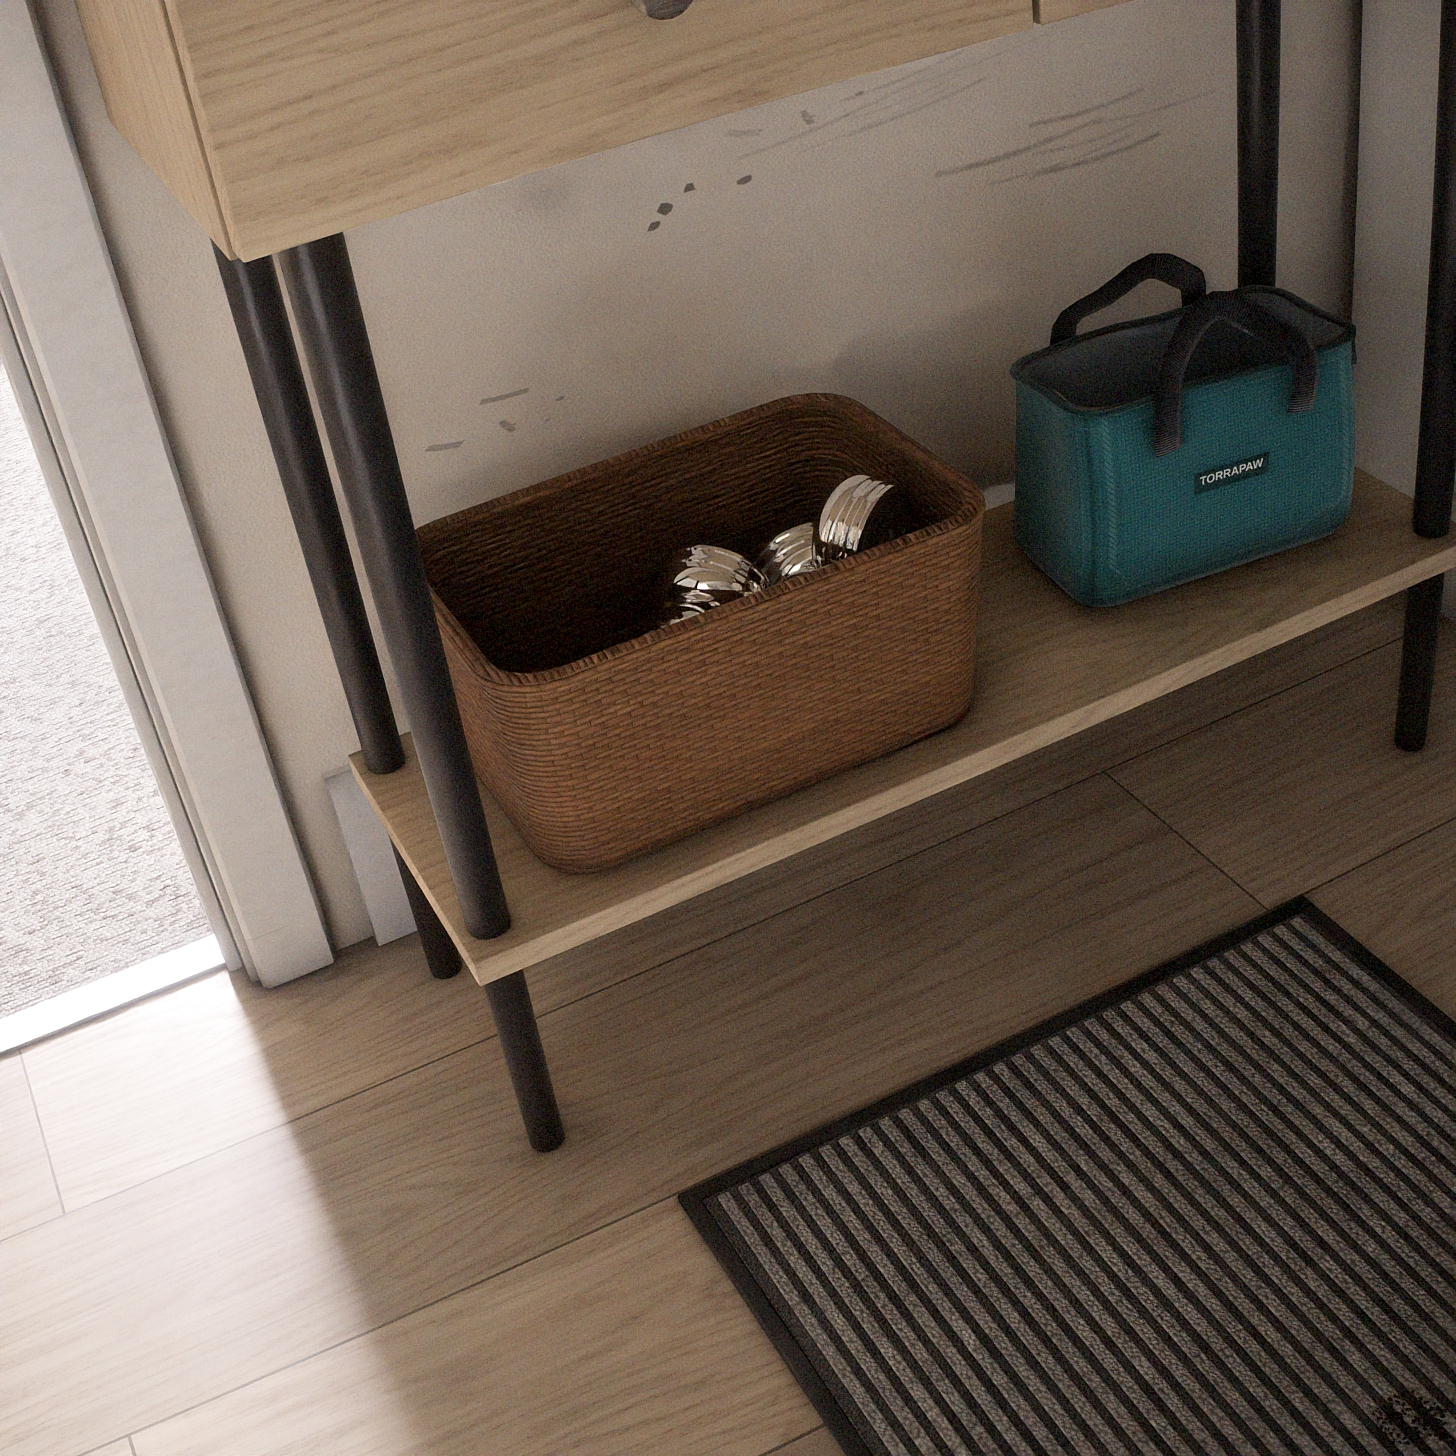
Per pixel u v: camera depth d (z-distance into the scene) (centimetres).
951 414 138.6
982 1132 115.0
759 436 124.9
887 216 128.0
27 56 99.0
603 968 133.7
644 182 119.5
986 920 131.2
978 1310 104.6
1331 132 140.1
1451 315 117.1
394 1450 104.1
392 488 92.7
